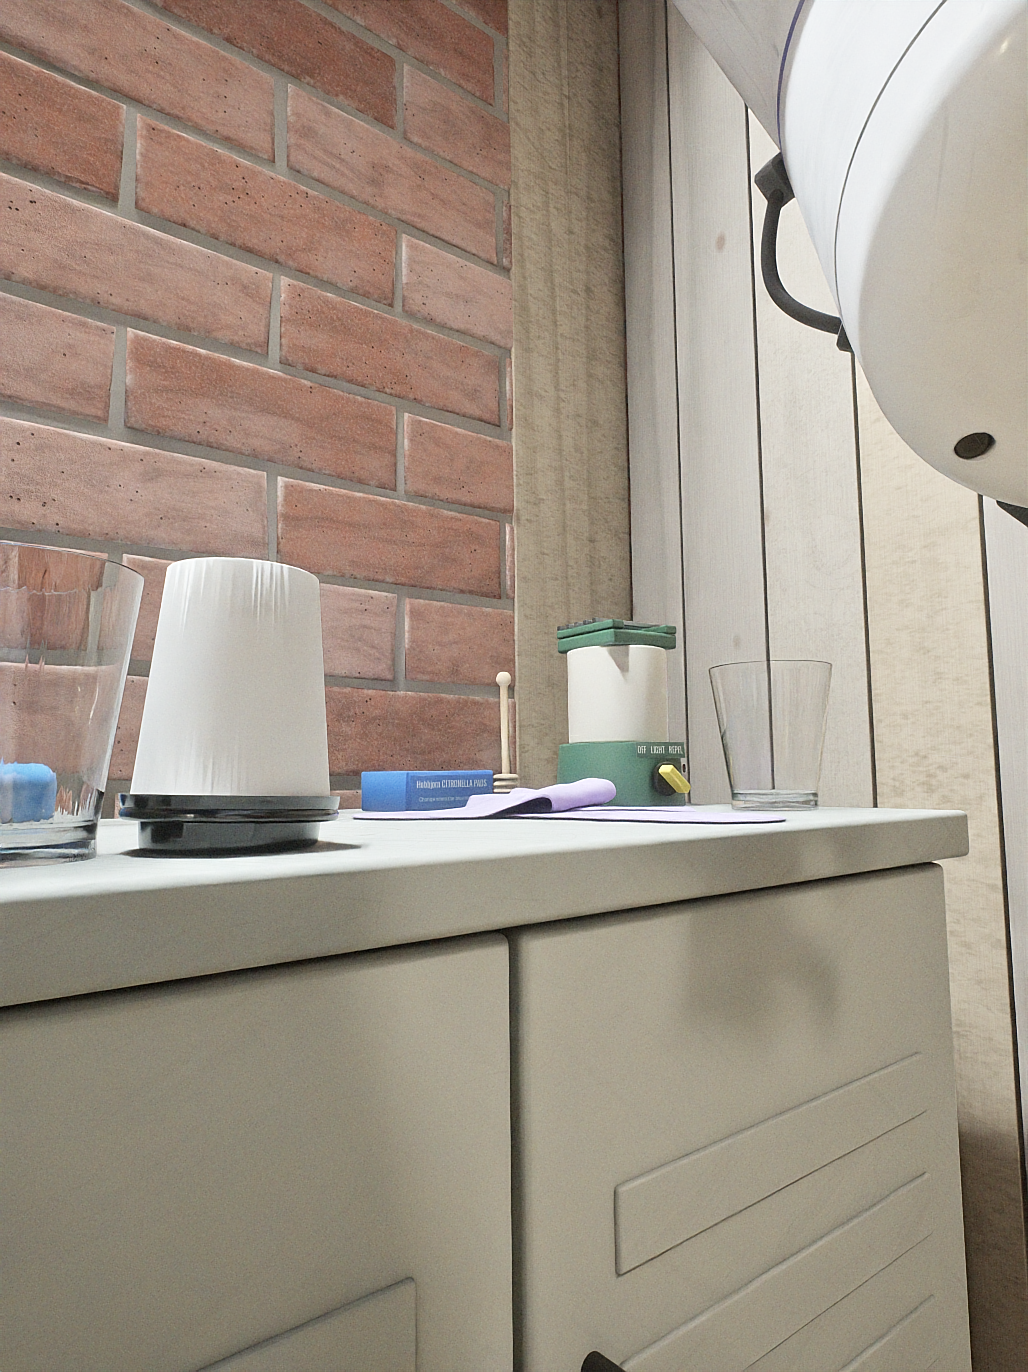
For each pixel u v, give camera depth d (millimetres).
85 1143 246
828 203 168
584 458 951
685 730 914
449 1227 319
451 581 825
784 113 225
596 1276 361
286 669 336
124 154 665
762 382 864
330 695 736
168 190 681
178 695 325
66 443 620
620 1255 367
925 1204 527
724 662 880
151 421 658
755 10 244
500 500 872
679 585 930
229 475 695
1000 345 142
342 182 783
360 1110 300
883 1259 493
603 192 1006
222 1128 270
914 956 548
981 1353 666
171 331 677
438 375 834
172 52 693
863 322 150
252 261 725
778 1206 441
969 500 706
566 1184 355
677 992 406
